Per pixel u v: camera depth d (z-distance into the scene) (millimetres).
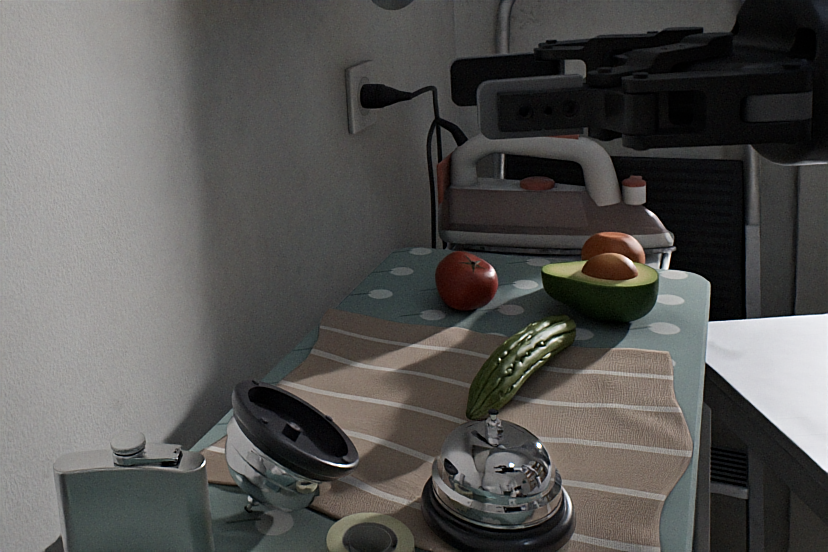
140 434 537
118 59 698
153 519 528
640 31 1383
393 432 706
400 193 1292
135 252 721
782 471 859
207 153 818
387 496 623
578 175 1418
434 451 674
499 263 1049
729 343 1036
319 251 1042
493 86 328
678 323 851
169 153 763
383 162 1228
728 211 1311
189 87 789
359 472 650
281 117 950
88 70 666
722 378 961
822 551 1384
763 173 1336
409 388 773
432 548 566
